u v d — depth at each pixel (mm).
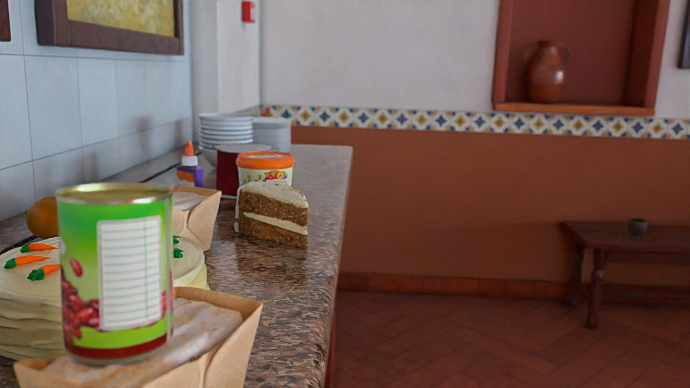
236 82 2408
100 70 1381
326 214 1135
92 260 361
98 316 367
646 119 2904
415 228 3070
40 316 534
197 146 2018
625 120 2909
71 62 1243
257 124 1810
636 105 2956
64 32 1134
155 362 386
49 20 1098
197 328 444
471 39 2860
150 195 404
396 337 2614
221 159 1258
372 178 3022
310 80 2930
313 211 1155
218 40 2087
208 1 2049
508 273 3102
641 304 3089
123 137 1529
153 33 1656
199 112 2132
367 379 2251
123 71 1513
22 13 1059
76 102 1271
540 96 2938
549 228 3042
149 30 1625
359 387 2193
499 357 2460
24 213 1070
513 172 2988
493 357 2459
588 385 2260
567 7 3020
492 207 3031
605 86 3095
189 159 1013
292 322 649
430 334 2655
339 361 2383
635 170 2963
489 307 2984
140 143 1648
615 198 2996
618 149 2944
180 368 378
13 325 543
